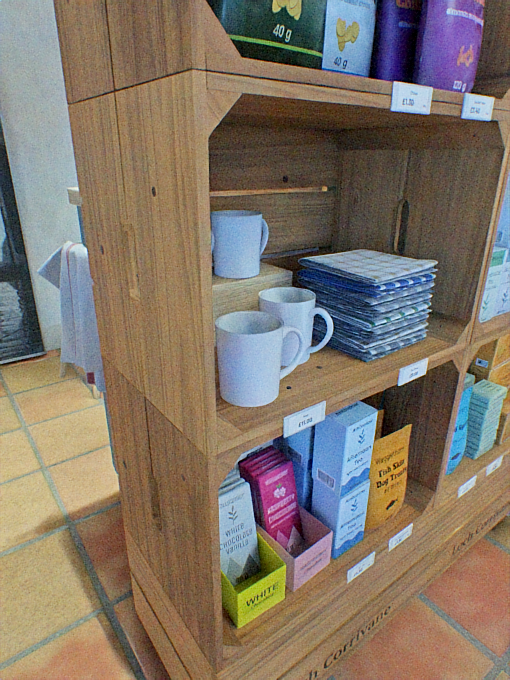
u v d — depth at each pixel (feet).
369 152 2.627
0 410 5.962
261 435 1.637
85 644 3.113
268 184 2.571
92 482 4.662
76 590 3.501
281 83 1.232
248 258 2.269
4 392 6.418
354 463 2.269
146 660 3.019
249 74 1.167
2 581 3.569
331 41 1.683
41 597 3.443
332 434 2.220
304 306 1.982
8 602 3.403
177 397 1.601
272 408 1.733
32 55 6.393
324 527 2.381
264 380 1.702
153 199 1.402
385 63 1.893
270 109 1.562
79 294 3.031
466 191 2.221
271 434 1.666
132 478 2.340
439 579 3.617
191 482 1.674
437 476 2.747
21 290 7.021
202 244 1.238
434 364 2.262
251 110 1.600
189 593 1.991
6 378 6.818
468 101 1.744
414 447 2.842
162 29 1.142
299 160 2.652
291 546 2.469
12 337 7.154
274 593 2.163
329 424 2.219
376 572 2.593
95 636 3.166
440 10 1.676
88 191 1.891
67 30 1.676
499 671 2.977
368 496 2.541
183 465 1.702
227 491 2.210
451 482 3.041
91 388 6.559
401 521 2.711
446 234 2.355
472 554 3.849
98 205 1.828
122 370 2.063
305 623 2.262
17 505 4.347
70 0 1.589
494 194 2.118
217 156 2.323
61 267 3.295
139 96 1.325
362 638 2.771
